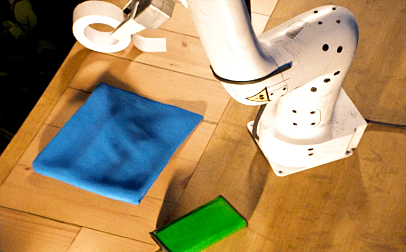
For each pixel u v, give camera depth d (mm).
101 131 860
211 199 830
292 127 776
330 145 803
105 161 846
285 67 593
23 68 1762
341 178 846
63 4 1642
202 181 843
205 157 861
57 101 904
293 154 811
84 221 811
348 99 817
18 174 844
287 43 595
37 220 811
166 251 755
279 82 602
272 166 849
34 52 1597
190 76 925
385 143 872
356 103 905
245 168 853
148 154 849
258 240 801
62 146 852
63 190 833
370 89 916
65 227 807
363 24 972
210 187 839
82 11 872
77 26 884
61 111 893
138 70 929
